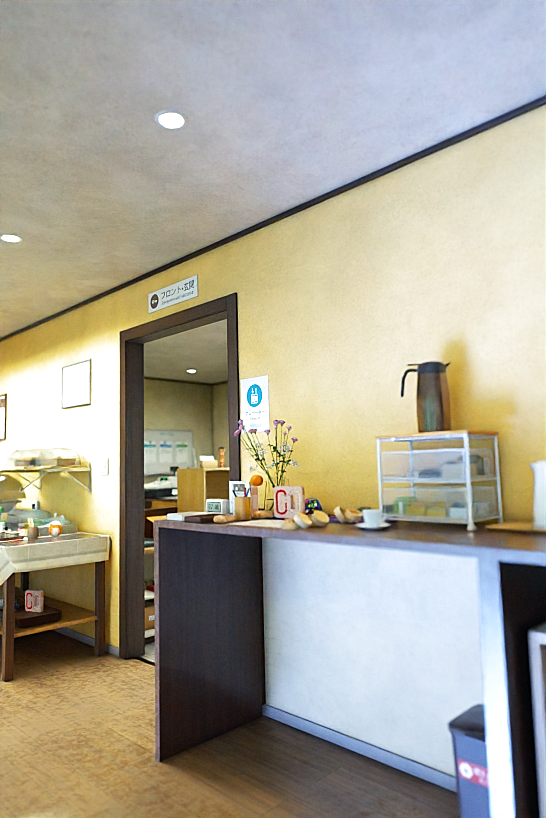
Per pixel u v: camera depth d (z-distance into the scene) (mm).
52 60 1837
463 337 2271
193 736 2601
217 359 7008
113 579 3988
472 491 2213
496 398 2166
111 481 4073
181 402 8622
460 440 2258
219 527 2277
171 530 2614
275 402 2978
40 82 1940
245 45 1793
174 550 2616
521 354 2109
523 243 2125
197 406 8824
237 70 1905
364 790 2218
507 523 2015
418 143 2368
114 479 4047
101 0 1608
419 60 1879
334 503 2676
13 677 3535
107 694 3229
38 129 2206
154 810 2123
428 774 2270
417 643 2343
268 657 2920
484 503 2052
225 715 2735
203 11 1655
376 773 2337
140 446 4023
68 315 4672
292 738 2655
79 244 3337
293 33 1748
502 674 1476
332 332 2737
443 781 2226
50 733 2767
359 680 2530
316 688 2695
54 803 2184
